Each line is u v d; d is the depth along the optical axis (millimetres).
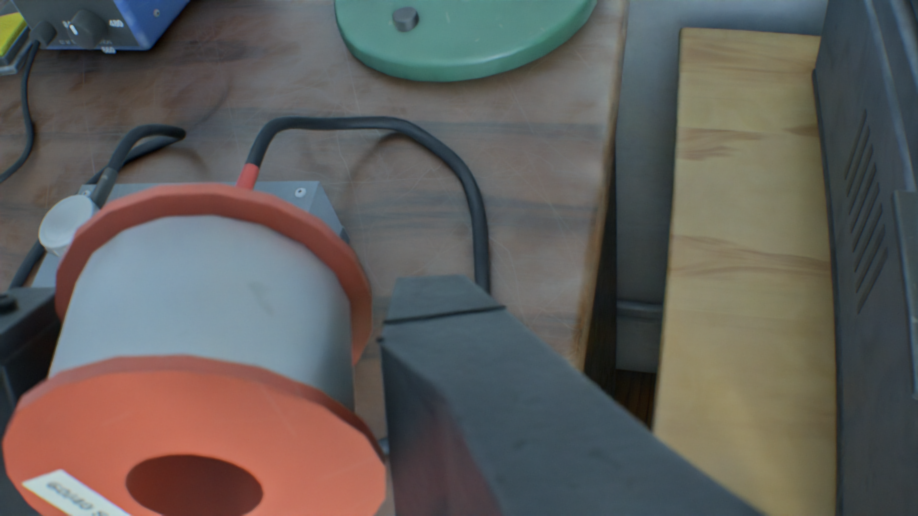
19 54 465
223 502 85
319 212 281
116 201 83
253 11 436
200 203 83
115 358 64
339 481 79
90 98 421
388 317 82
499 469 53
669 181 714
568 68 350
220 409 68
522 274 287
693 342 384
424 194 321
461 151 331
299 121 307
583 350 280
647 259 832
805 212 416
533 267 288
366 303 98
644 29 569
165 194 82
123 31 416
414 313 83
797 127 453
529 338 75
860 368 306
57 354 77
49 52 469
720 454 346
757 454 342
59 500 77
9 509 82
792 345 370
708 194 437
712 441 351
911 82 256
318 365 78
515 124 335
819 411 346
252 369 67
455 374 68
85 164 384
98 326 72
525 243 296
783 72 484
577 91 340
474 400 63
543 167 317
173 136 344
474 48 351
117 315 73
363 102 364
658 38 573
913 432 227
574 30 363
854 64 350
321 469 77
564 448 55
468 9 360
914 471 219
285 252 86
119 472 74
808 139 446
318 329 82
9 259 354
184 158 368
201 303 74
